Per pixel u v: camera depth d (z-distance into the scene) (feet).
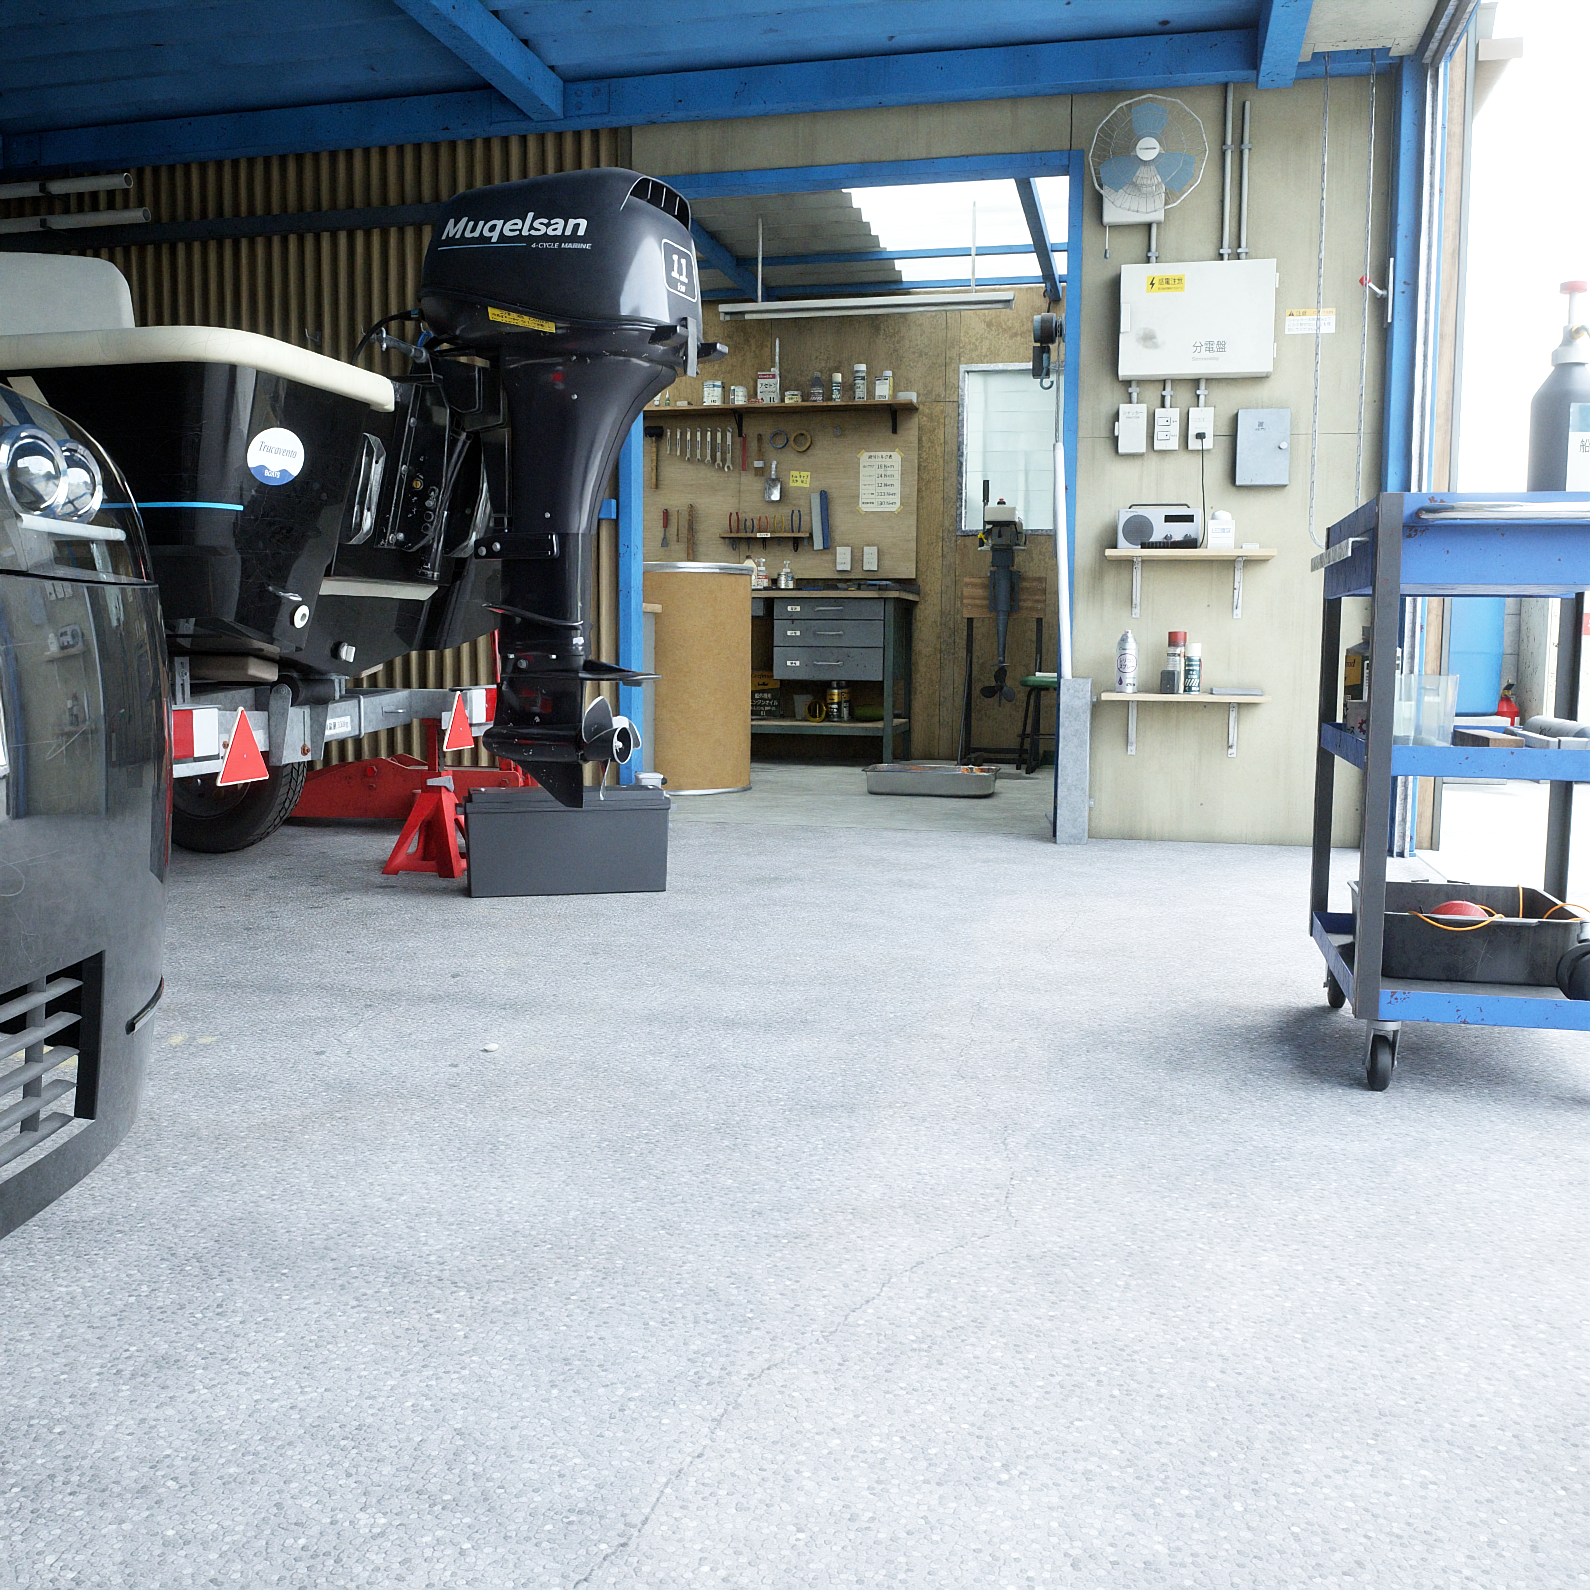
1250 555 13.955
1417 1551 3.225
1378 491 14.304
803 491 25.212
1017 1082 6.734
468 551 11.225
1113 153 14.565
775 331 25.204
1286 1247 4.891
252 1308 4.369
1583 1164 5.685
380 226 16.336
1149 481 14.789
